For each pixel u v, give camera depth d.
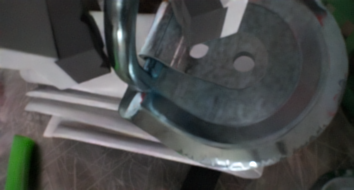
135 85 0.090
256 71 0.107
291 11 0.111
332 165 0.258
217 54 0.112
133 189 0.251
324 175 0.251
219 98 0.110
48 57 0.056
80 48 0.060
